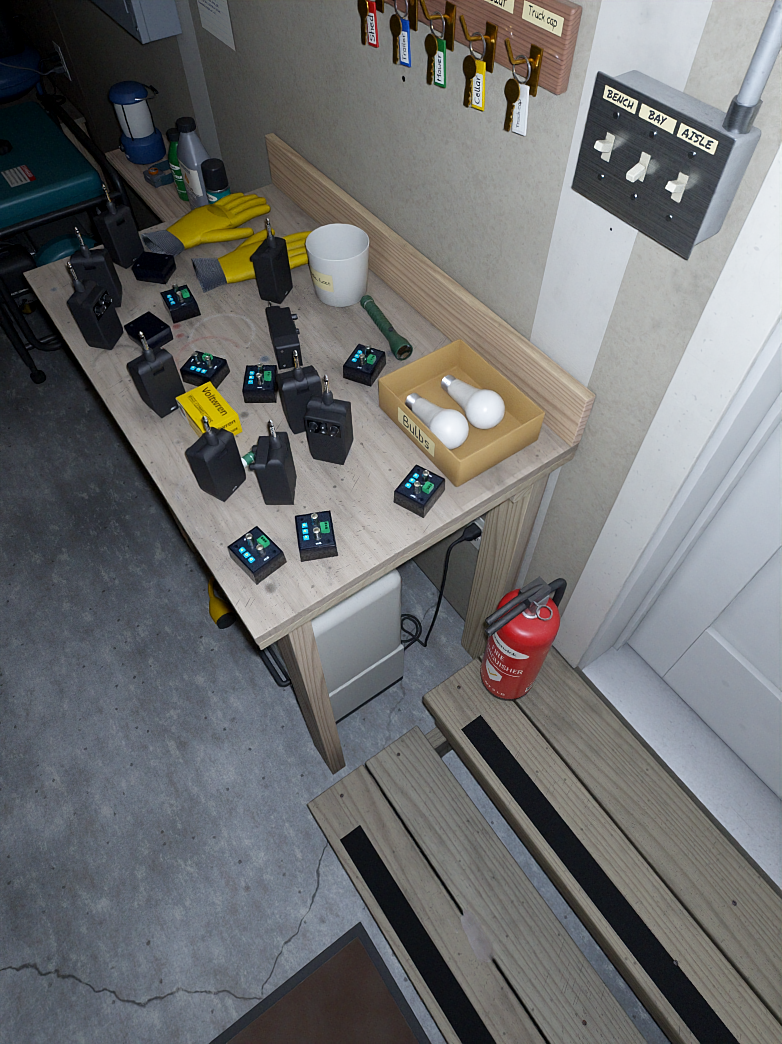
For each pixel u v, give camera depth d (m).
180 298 1.152
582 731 1.309
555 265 0.872
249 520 0.929
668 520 0.930
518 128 0.766
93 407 2.309
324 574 0.879
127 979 1.378
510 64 0.755
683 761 1.267
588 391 0.929
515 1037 1.178
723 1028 1.044
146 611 1.860
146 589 1.900
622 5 0.631
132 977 1.380
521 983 1.223
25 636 1.819
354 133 1.113
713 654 1.182
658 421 0.838
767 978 1.081
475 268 1.018
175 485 0.965
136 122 1.725
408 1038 1.311
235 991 1.365
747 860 1.196
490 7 0.739
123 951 1.406
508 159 0.850
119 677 1.750
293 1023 1.325
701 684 1.255
